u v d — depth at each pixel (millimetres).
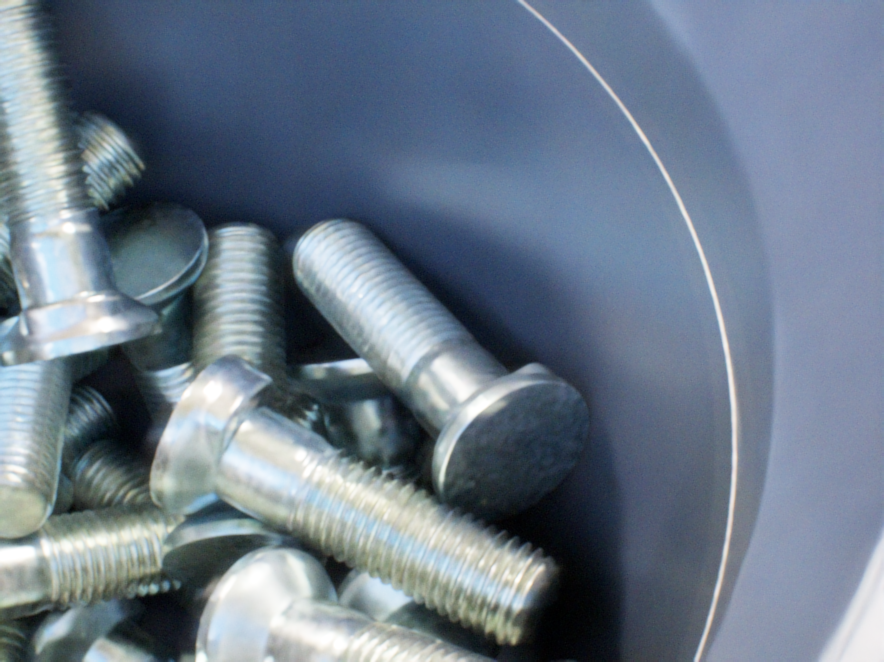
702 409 353
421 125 427
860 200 294
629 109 365
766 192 319
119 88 457
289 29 430
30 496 417
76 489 485
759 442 308
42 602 429
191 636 484
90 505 484
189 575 435
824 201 303
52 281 419
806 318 300
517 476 413
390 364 425
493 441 403
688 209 352
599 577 430
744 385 326
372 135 439
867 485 258
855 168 297
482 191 424
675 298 365
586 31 369
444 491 404
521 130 402
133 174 456
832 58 307
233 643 384
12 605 425
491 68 400
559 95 386
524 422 405
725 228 337
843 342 286
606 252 391
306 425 467
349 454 456
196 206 481
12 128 418
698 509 352
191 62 447
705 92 337
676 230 359
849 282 290
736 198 330
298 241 477
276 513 403
